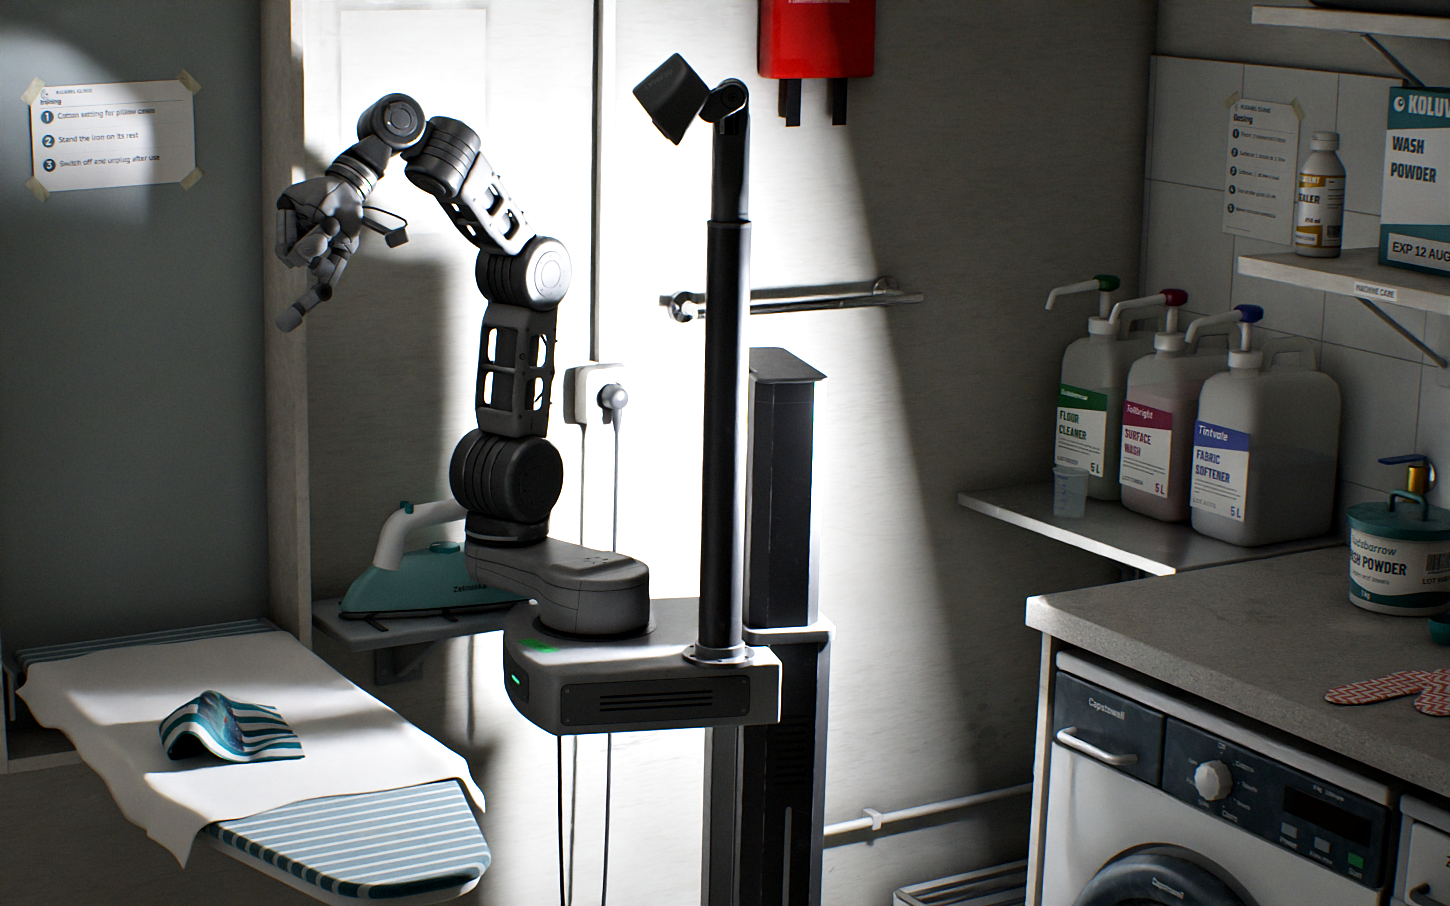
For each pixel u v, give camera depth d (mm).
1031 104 3629
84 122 2894
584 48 3229
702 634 2829
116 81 2906
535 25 3185
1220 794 2834
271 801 2449
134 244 2960
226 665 2900
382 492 3213
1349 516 3066
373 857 2312
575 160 3257
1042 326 3727
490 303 3028
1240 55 3566
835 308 3433
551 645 2888
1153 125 3740
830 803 3708
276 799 2456
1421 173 3033
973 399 3687
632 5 3252
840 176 3480
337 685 2830
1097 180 3724
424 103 3128
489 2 3145
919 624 3724
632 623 2928
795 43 3347
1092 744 3066
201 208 2995
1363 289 2980
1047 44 3622
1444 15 2912
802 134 3432
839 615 3642
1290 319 3517
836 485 3589
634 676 2801
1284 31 3478
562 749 3440
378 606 3102
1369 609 3057
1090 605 3076
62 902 3098
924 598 3718
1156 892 2915
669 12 3283
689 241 3374
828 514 3592
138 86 2920
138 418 3010
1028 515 3548
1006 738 3865
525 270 2961
